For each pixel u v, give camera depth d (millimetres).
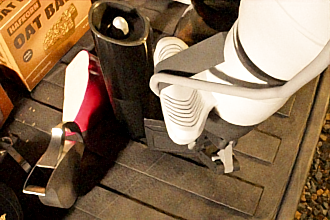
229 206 530
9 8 550
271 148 571
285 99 325
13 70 613
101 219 533
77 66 626
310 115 606
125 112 532
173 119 336
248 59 280
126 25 440
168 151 575
